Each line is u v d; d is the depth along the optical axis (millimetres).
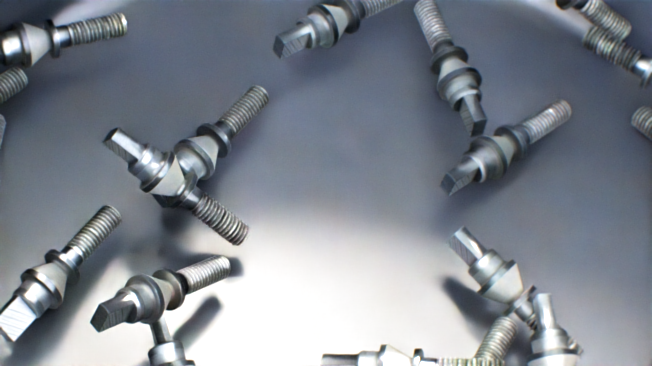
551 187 349
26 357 325
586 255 342
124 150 317
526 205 347
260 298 334
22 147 348
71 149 348
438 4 371
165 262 337
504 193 348
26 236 338
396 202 346
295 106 356
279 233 341
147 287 306
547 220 345
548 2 369
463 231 325
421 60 363
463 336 332
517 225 345
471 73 343
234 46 363
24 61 344
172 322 330
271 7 368
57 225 339
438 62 349
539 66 364
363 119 355
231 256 338
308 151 351
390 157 351
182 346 314
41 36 344
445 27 354
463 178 332
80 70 358
